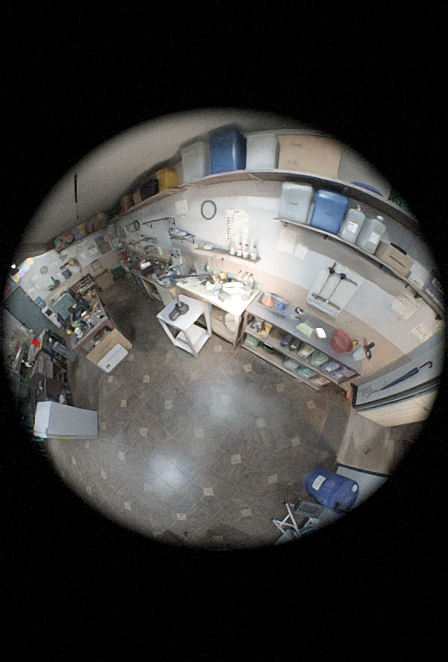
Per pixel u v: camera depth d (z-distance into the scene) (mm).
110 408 1311
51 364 1153
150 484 740
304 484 678
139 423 1256
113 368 1734
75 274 2492
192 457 1054
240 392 1591
